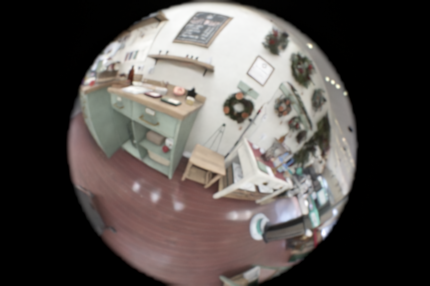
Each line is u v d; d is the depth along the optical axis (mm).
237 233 589
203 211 718
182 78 568
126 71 348
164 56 327
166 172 769
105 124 304
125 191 411
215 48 360
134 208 367
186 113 354
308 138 730
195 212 674
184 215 598
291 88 408
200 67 499
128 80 274
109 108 289
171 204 624
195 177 946
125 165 577
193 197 803
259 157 686
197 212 682
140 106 323
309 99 403
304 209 1255
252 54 347
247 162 668
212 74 540
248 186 812
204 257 261
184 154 1181
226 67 484
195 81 590
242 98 609
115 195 297
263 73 448
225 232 577
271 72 411
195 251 305
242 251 360
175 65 471
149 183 650
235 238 525
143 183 606
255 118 706
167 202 618
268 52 277
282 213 1039
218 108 746
